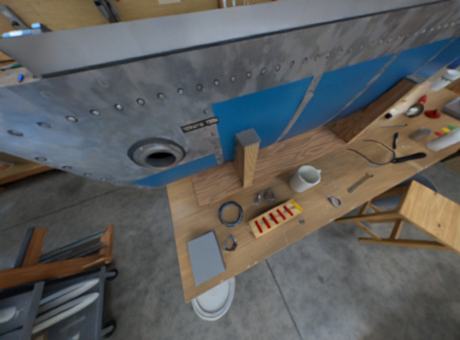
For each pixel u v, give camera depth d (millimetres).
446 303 942
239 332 892
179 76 143
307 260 1087
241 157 322
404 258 1080
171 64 131
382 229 1192
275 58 170
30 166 1365
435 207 712
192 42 235
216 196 485
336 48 196
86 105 131
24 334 557
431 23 235
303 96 260
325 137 621
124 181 261
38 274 730
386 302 951
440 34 273
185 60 133
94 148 172
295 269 1058
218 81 165
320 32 166
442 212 698
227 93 184
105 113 143
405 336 867
